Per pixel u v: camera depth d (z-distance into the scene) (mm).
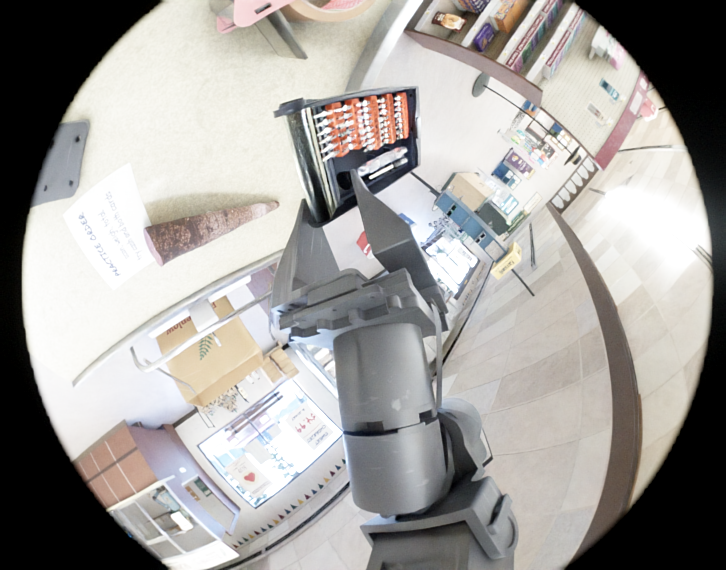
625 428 362
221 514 1651
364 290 94
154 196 140
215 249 277
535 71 478
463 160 3792
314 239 151
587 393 964
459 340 5119
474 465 97
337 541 1247
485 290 6797
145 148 95
